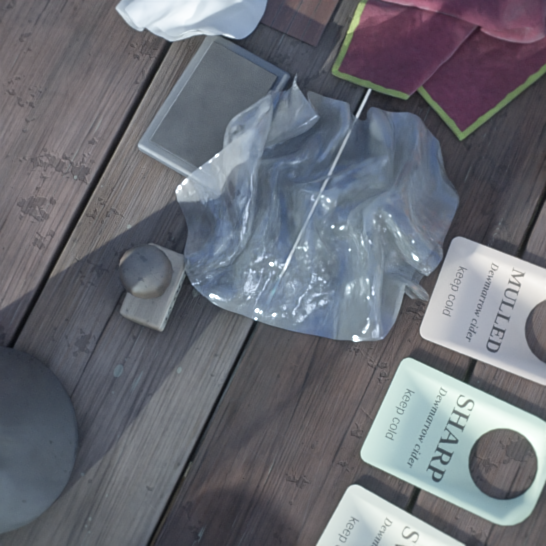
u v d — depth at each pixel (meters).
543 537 0.673
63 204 0.722
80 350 0.701
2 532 0.672
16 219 0.720
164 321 0.687
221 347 0.700
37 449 0.652
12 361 0.677
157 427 0.690
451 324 0.701
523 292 0.705
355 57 0.739
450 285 0.707
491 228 0.717
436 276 0.710
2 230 0.719
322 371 0.697
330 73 0.741
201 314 0.705
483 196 0.722
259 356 0.700
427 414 0.688
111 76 0.742
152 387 0.695
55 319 0.705
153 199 0.722
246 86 0.724
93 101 0.738
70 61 0.745
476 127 0.730
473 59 0.739
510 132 0.732
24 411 0.651
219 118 0.719
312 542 0.674
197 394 0.694
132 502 0.679
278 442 0.688
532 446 0.685
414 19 0.724
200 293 0.708
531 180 0.724
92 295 0.709
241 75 0.726
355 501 0.677
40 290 0.721
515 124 0.733
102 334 0.703
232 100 0.722
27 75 0.743
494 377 0.695
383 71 0.733
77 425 0.690
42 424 0.658
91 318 0.705
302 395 0.694
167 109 0.724
